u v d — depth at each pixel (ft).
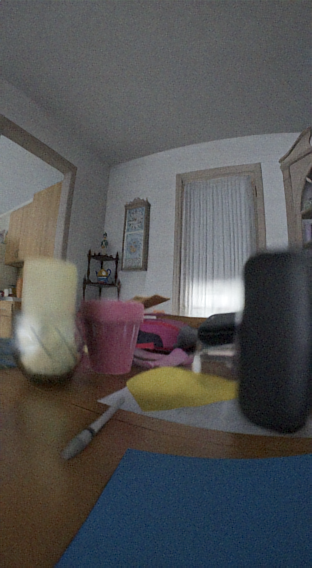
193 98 5.458
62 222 6.881
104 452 0.592
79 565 0.207
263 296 0.793
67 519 0.324
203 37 3.604
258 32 3.156
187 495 0.403
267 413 0.730
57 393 0.995
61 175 9.406
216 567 0.222
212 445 0.663
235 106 5.522
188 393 1.135
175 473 0.479
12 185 9.749
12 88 4.346
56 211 7.667
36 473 0.434
